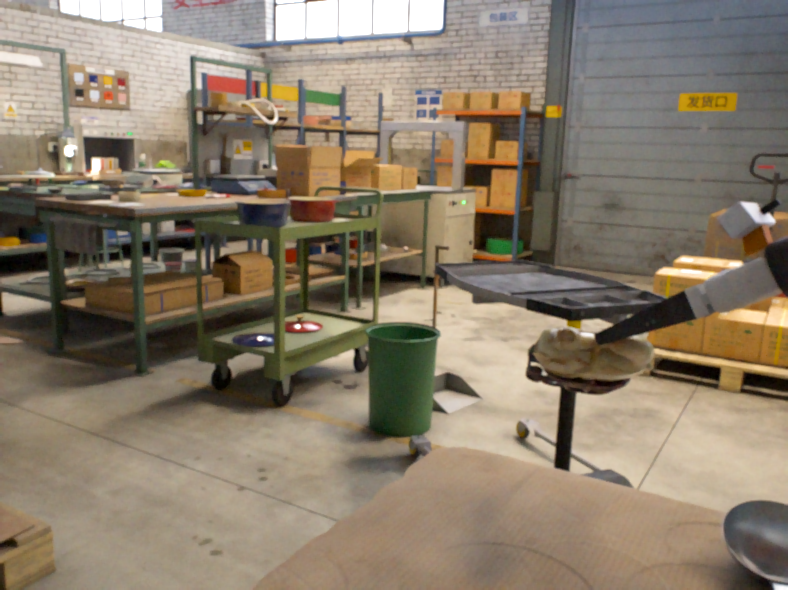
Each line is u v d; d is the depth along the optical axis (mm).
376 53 8456
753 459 2795
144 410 3105
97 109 7313
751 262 637
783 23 6208
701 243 6832
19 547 1819
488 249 7593
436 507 781
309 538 2125
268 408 3176
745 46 6386
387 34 8335
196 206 3694
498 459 910
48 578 1889
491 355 4132
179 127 8265
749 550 693
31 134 6742
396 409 2870
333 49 8761
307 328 3549
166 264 5080
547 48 7394
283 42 8937
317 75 8945
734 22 6401
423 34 7920
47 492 2352
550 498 810
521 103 7130
